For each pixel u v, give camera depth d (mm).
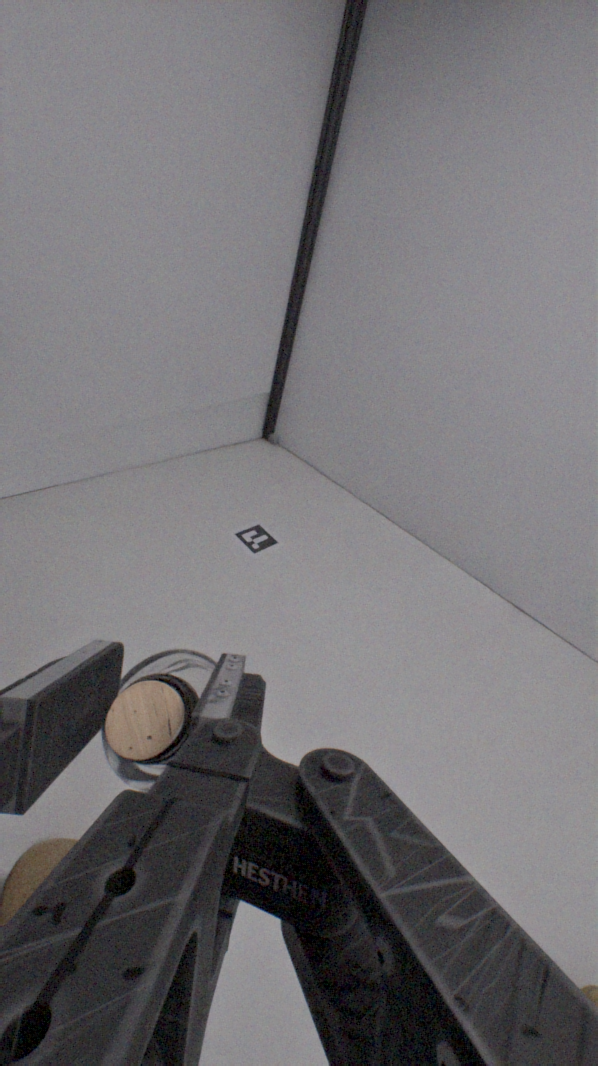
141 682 78
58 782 285
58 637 371
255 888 51
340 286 596
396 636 481
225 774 51
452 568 627
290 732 356
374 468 677
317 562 553
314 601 492
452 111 429
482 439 535
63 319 426
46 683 72
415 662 457
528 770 387
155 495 579
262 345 669
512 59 383
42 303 404
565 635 555
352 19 446
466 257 470
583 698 480
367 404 640
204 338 575
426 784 351
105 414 531
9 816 264
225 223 495
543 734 424
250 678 95
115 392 522
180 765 51
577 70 358
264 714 363
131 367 518
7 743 62
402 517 674
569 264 409
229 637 419
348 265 576
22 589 401
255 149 468
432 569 611
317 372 686
